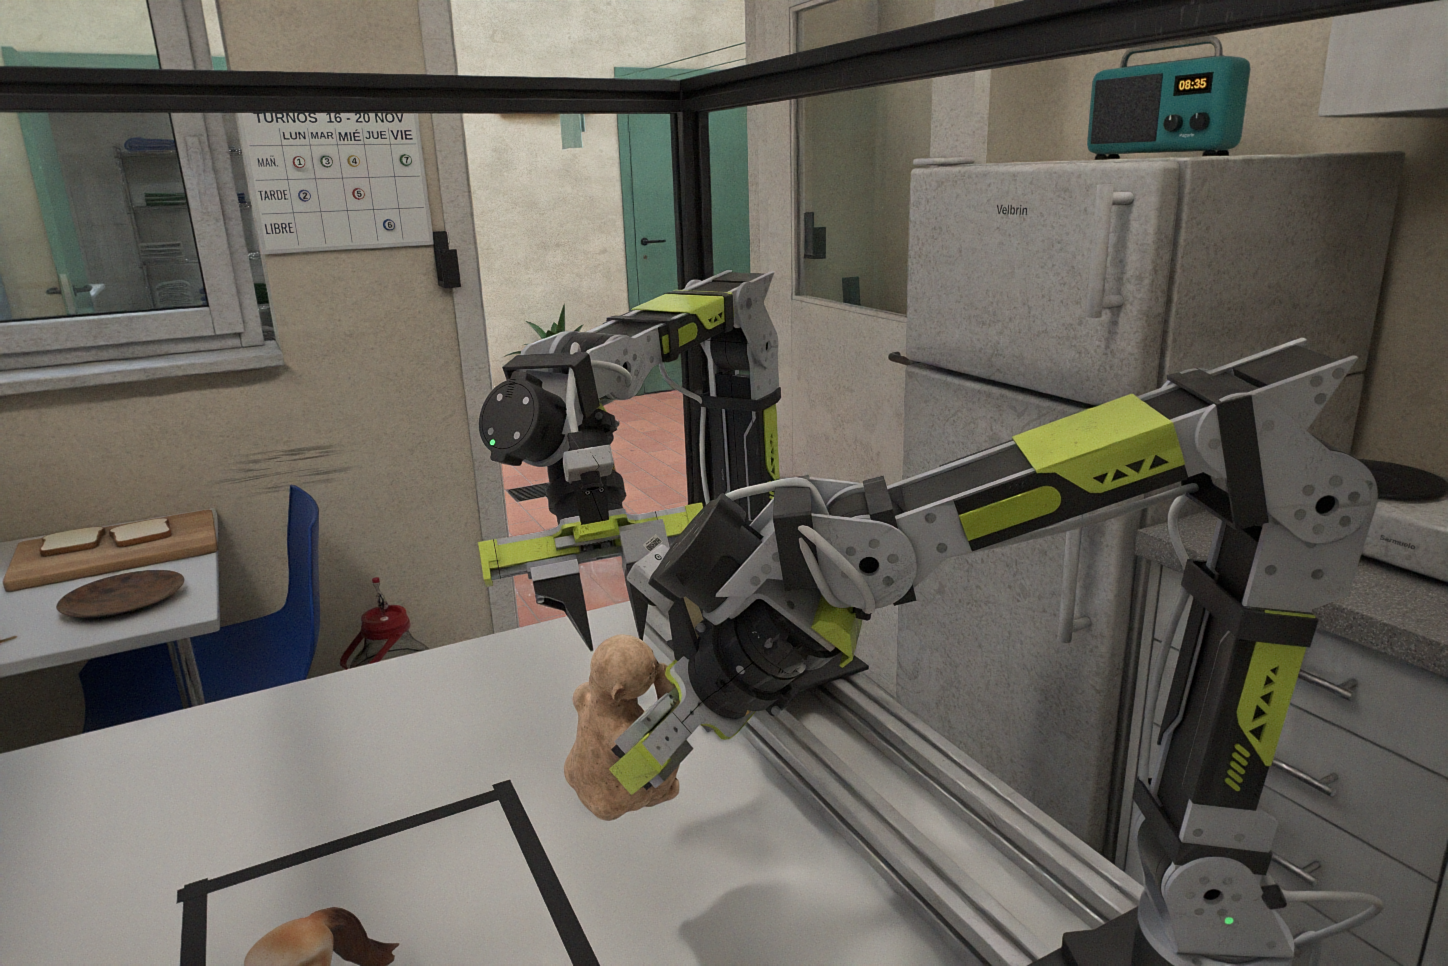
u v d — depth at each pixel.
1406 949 1.216
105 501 2.112
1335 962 1.308
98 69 0.941
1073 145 2.177
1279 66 1.736
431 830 0.943
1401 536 1.253
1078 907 0.806
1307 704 1.279
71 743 1.110
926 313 1.773
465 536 2.532
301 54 2.065
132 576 1.791
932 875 0.808
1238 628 0.532
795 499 0.547
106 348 2.109
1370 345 1.679
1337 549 0.517
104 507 2.114
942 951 0.780
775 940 0.796
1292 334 1.532
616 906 0.838
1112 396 1.423
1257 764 0.558
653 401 6.309
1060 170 1.438
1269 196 1.414
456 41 5.372
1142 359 1.376
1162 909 0.640
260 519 2.276
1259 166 1.385
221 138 2.107
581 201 5.952
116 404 2.073
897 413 2.285
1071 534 1.464
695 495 1.412
